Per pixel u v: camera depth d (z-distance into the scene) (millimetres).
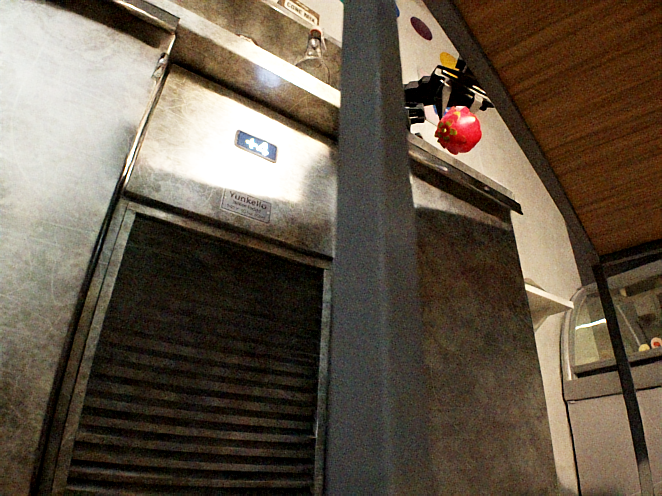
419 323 151
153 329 419
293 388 477
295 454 453
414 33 2505
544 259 2305
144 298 426
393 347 133
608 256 995
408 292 152
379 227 153
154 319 420
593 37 479
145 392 390
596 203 804
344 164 183
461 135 813
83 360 357
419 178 713
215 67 570
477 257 721
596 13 449
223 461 396
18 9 393
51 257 332
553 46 496
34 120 365
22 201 334
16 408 275
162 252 448
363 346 136
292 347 498
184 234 468
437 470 484
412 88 956
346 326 145
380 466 115
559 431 1748
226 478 390
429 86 944
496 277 732
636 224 872
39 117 369
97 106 411
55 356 306
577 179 737
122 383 371
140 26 485
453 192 761
